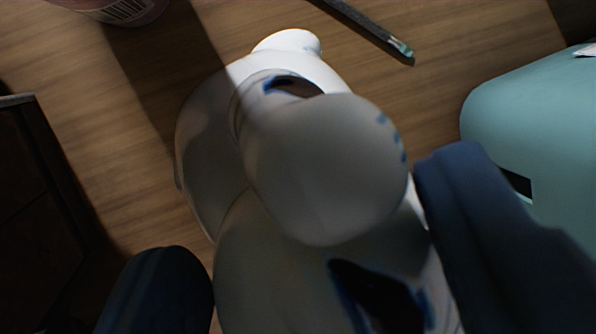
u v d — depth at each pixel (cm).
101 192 20.0
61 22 17.0
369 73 21.2
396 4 20.3
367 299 5.3
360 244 5.7
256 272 6.0
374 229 5.8
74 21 17.1
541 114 15.4
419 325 5.5
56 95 18.0
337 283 5.1
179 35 18.4
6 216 12.2
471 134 21.5
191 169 10.1
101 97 18.5
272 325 5.6
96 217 20.4
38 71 17.4
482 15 21.5
